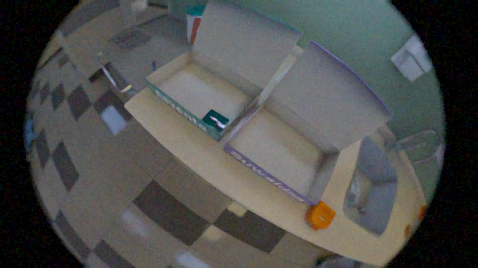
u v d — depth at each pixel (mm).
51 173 726
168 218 942
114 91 1257
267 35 253
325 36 387
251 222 1044
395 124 404
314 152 367
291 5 357
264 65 302
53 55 1212
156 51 486
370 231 291
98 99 1183
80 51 811
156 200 980
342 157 382
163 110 339
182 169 1122
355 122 253
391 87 332
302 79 268
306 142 374
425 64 132
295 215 295
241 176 313
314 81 257
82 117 1067
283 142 361
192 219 978
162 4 2092
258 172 302
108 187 913
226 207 1065
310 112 306
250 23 249
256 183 312
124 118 1177
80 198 776
